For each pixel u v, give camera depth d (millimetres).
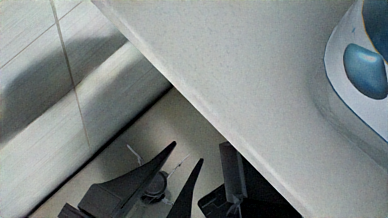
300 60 428
